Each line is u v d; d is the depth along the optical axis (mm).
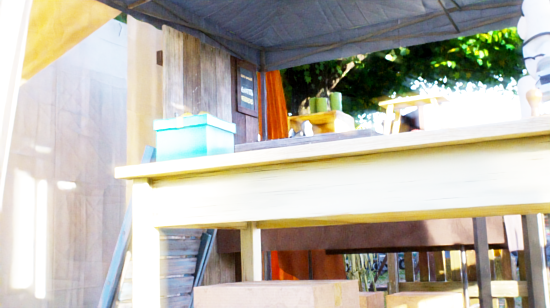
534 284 1822
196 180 1647
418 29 4381
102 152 4322
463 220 3223
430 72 9538
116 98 4500
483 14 4184
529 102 1312
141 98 3741
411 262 4309
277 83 4913
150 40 3842
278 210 1521
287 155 1466
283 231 3705
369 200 1415
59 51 3191
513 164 1278
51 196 3900
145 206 1691
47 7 3162
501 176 1287
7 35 1864
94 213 4200
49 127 3942
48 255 3828
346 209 1438
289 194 1512
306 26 4659
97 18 3468
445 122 3925
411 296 3507
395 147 1349
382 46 4497
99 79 4362
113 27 4538
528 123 1223
